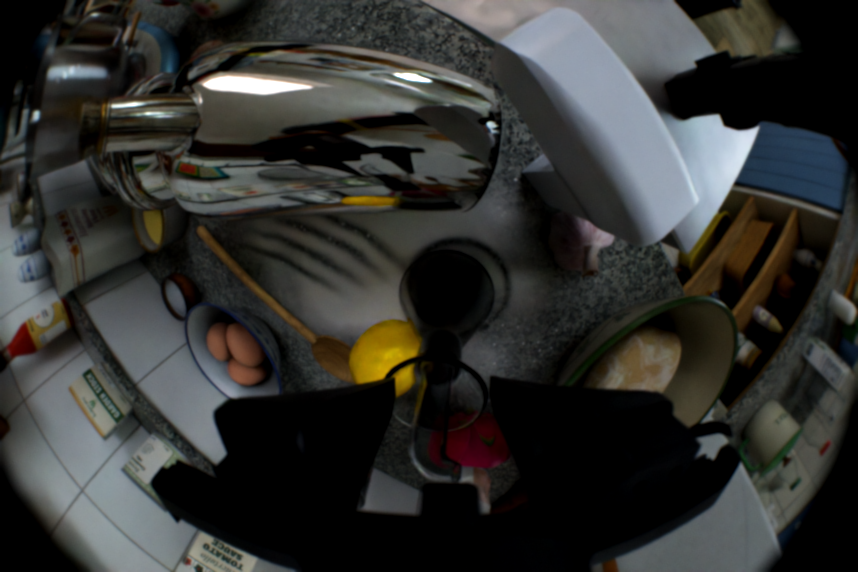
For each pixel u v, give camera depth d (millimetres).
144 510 145
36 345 106
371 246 252
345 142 110
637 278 224
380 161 121
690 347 202
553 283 241
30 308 122
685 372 210
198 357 283
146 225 252
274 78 88
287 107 94
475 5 198
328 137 107
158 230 251
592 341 188
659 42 162
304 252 265
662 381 188
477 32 215
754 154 456
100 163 86
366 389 91
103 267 218
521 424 85
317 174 118
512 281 246
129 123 55
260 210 131
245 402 57
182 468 53
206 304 238
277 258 272
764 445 191
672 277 216
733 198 601
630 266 222
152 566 93
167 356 273
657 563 164
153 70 162
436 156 126
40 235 147
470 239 238
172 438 207
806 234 242
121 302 250
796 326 196
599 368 232
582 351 192
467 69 182
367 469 87
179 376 271
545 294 246
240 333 261
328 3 164
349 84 100
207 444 242
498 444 250
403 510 355
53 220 132
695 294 667
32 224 147
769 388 234
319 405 62
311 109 98
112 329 219
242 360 259
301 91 94
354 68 100
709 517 150
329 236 255
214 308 256
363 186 130
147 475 154
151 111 61
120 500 126
